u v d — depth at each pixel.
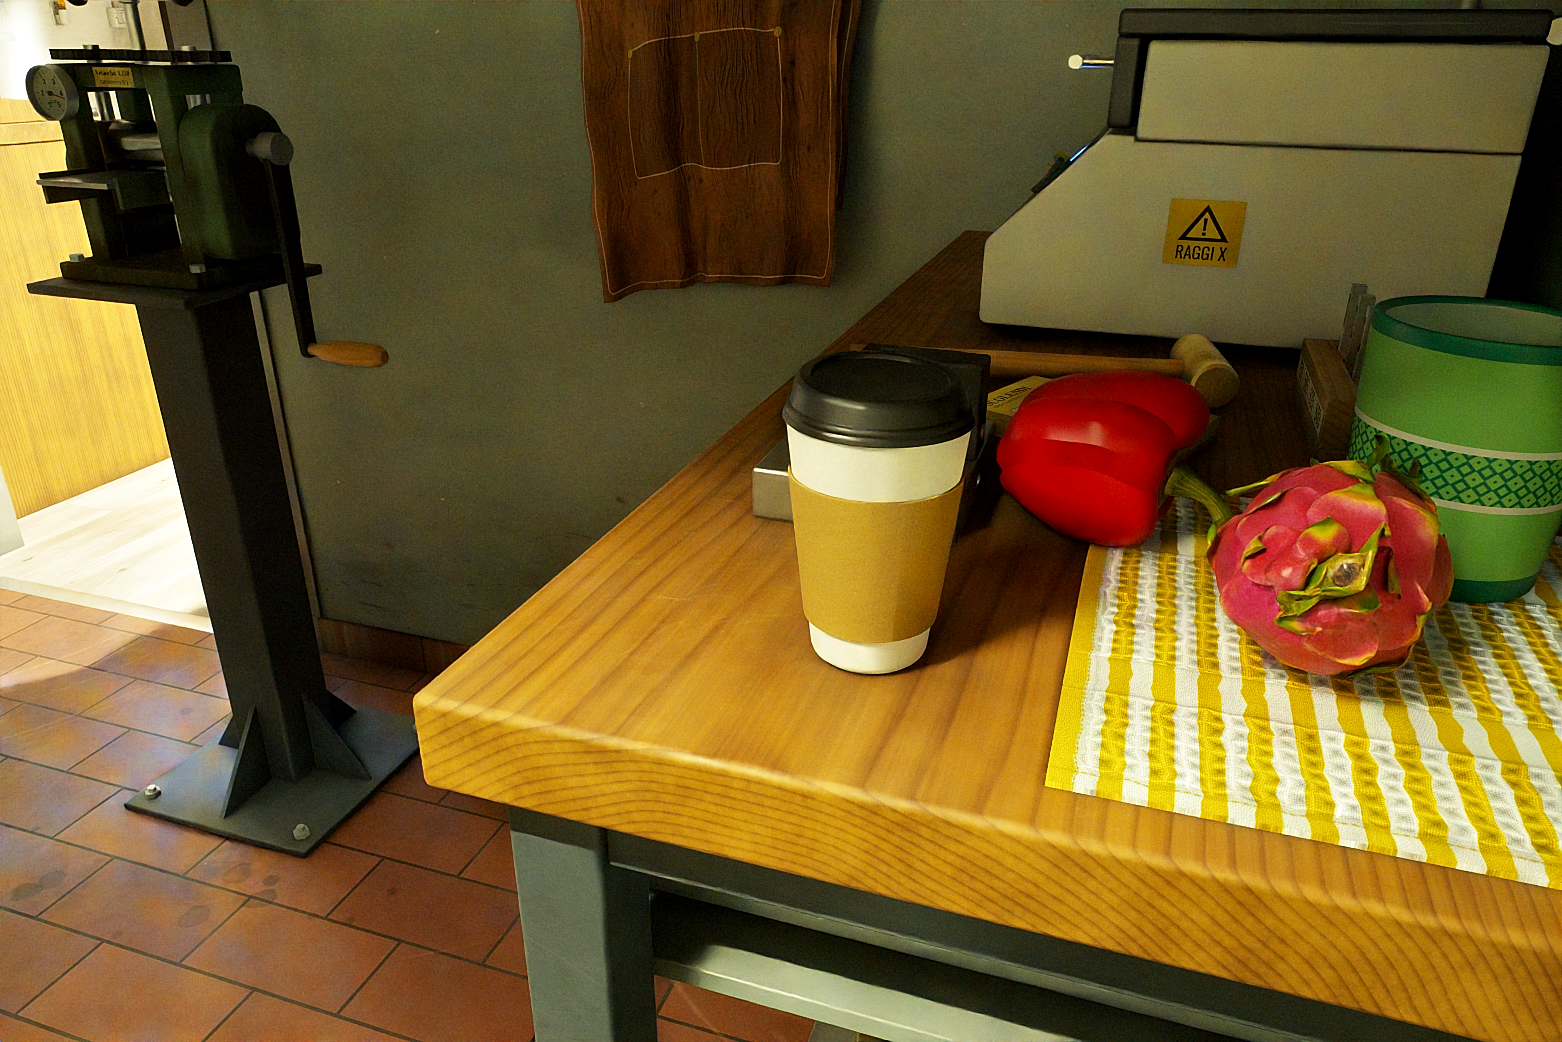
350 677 1.996
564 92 1.505
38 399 2.634
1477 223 0.710
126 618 2.189
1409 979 0.295
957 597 0.448
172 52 1.260
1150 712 0.367
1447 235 0.718
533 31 1.486
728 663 0.399
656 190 1.413
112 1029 1.285
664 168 1.397
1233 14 0.709
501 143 1.565
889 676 0.392
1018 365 0.720
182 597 2.273
